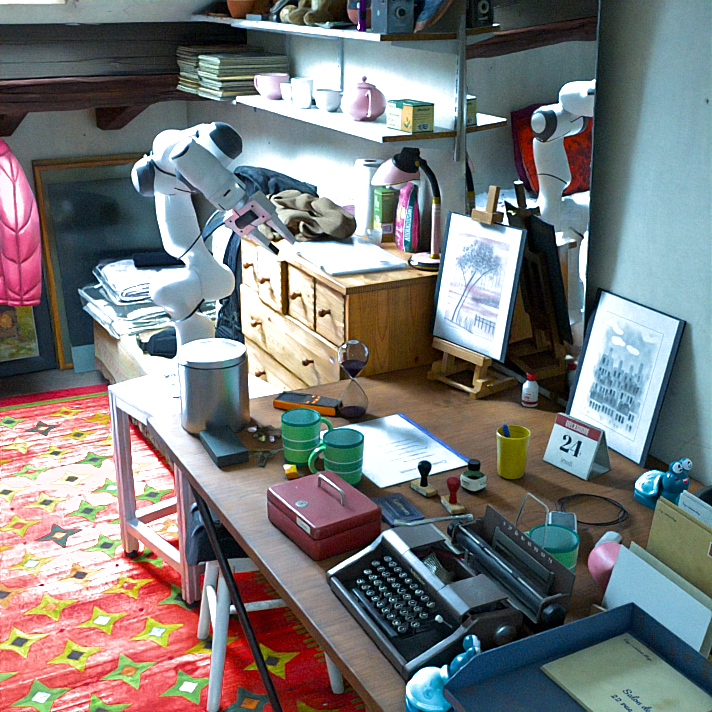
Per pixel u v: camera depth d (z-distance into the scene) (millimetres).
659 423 2306
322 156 3621
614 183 2309
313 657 2774
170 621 2923
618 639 1491
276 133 3948
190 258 2900
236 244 3498
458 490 2161
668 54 2103
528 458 2307
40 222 4623
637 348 2291
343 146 3465
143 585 3095
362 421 2492
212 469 2244
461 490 2161
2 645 2813
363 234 3206
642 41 2162
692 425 2214
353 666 1607
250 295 3314
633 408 2295
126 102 4067
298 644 2828
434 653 1566
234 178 2379
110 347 4309
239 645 2821
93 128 4661
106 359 4427
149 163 2764
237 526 2012
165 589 3076
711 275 2097
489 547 1731
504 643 1611
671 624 1557
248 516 2050
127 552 3237
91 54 3790
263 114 4031
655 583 1594
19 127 4504
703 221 2092
